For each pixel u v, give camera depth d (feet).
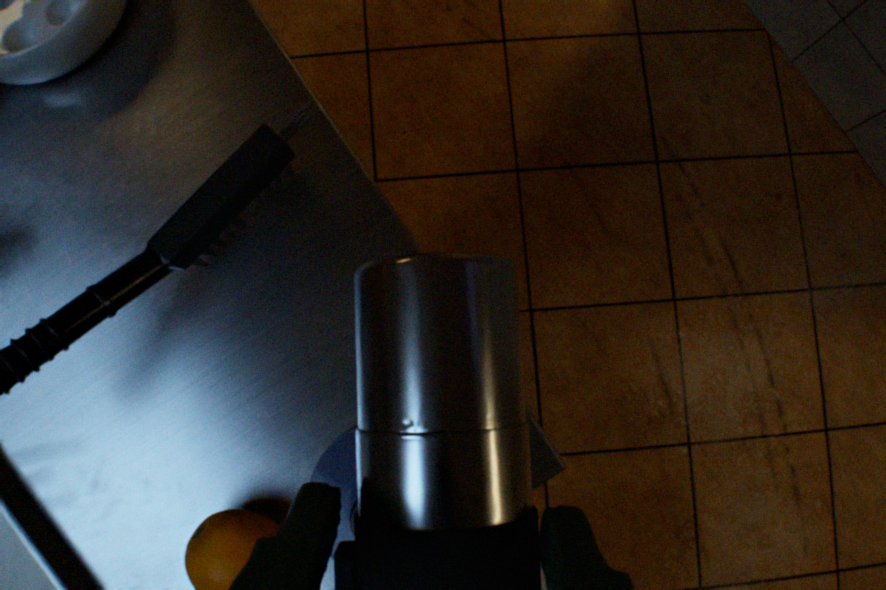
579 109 4.491
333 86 4.556
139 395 1.469
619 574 0.463
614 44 4.539
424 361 0.530
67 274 1.505
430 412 0.523
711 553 4.136
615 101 4.491
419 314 0.536
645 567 4.140
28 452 1.461
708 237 4.369
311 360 1.467
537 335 4.327
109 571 1.426
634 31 4.547
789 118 4.447
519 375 0.569
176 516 1.436
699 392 4.255
